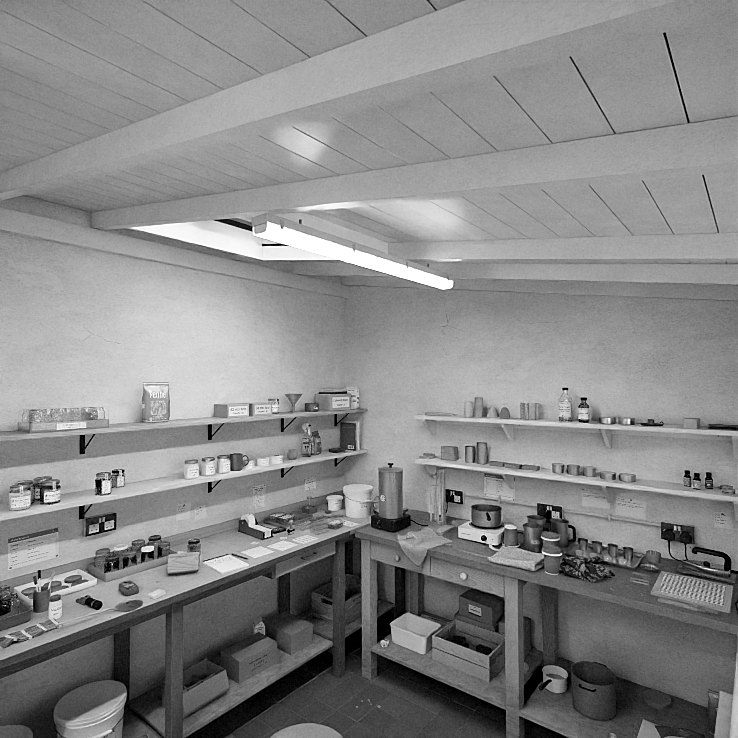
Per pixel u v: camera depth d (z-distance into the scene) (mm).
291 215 1872
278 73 863
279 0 679
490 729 2566
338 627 3016
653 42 675
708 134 863
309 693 2868
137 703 2482
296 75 834
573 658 2845
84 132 1308
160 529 2736
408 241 2269
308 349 3663
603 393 2769
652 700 2436
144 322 2686
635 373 2669
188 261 2849
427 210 1687
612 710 2355
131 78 965
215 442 3021
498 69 643
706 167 873
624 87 793
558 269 2370
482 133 1027
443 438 3407
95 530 2429
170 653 2166
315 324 3725
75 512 2399
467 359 3303
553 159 1032
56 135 1359
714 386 2448
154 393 2602
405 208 1695
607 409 2754
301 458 3387
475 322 3270
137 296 2658
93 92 1050
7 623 1852
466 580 2597
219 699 2510
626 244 1710
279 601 3357
